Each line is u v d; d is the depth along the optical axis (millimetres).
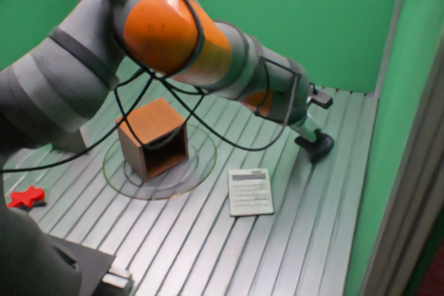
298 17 1387
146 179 1183
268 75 828
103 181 1207
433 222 190
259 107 959
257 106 919
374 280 232
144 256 1016
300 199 1132
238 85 810
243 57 774
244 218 1091
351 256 976
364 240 645
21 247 746
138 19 601
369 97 1462
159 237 1056
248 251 1017
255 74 815
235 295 934
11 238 710
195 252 1020
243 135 1335
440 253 2029
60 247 909
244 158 1258
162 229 1074
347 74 1458
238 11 1449
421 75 368
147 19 595
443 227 190
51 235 1015
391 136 558
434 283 1915
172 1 601
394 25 1280
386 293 239
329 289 937
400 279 224
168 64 616
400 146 415
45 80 605
